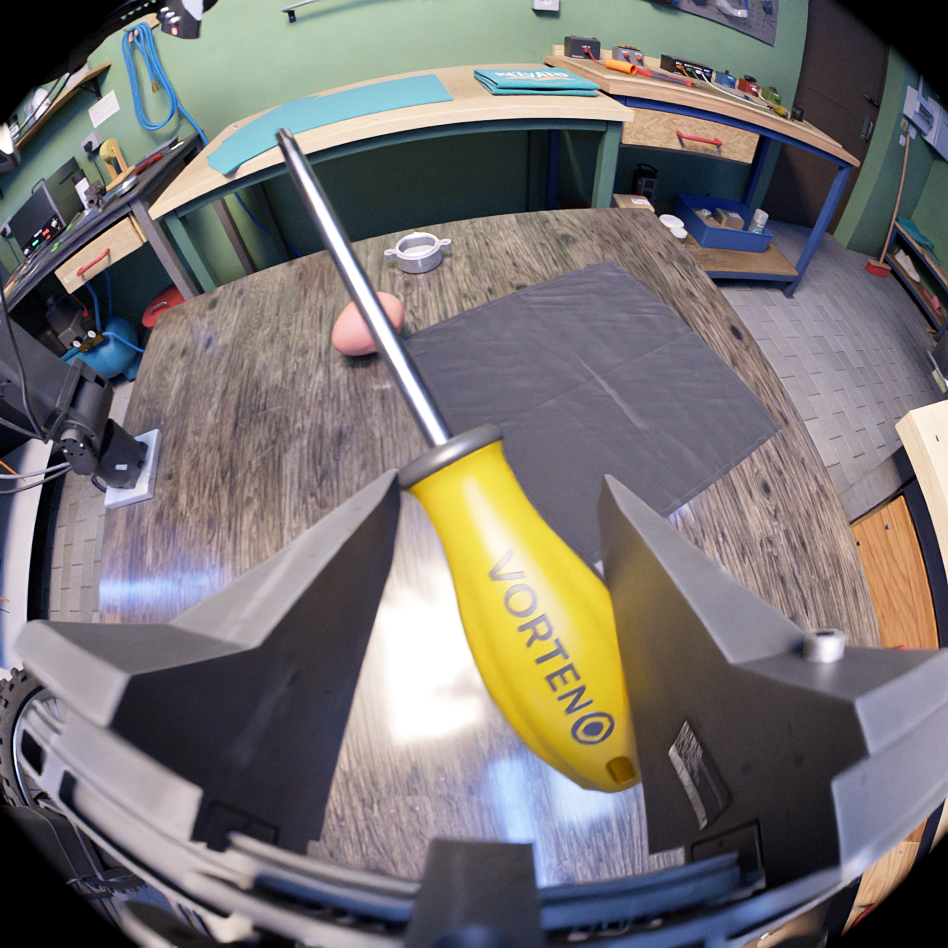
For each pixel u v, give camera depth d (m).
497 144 1.373
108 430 0.321
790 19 0.514
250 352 0.440
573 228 0.518
